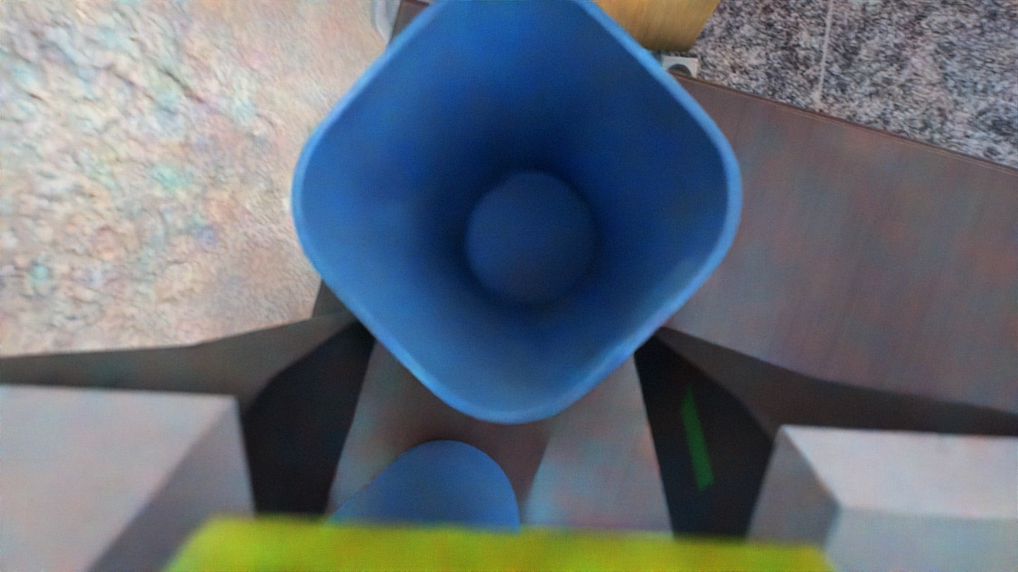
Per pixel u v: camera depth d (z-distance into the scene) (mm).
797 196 179
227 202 301
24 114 183
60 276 204
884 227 178
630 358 186
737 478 64
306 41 369
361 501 118
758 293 182
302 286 404
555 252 183
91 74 207
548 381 100
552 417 189
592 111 116
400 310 103
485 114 131
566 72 109
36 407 51
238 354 71
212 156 284
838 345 181
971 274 177
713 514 70
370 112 95
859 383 181
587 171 154
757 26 884
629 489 188
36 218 192
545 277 184
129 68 225
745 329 183
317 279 429
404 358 90
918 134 872
